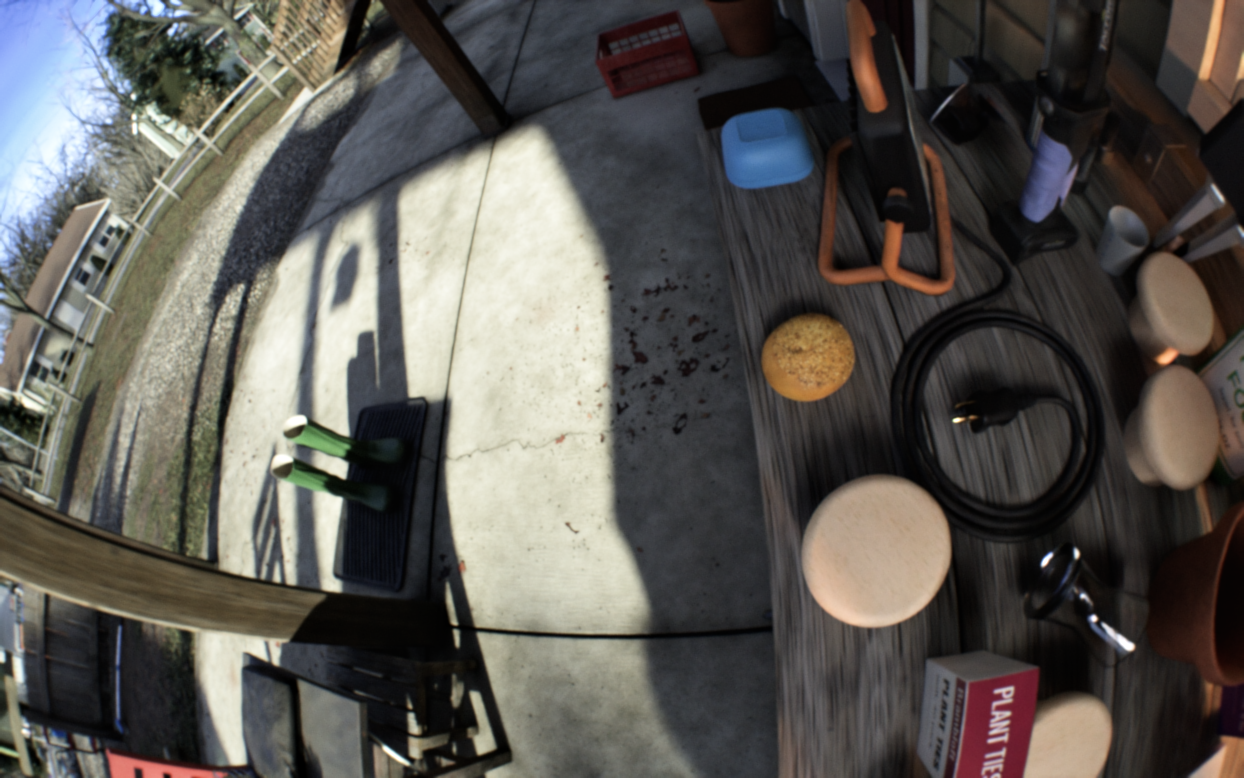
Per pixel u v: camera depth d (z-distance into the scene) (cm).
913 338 35.0
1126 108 26.2
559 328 164.0
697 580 112.4
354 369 201.5
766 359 37.2
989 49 58.2
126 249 1677.4
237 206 466.8
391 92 372.9
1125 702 14.4
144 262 840.4
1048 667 19.9
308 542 169.0
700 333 142.4
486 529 141.1
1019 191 35.4
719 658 101.5
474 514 145.0
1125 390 24.5
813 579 26.0
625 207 177.9
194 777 127.7
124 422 384.8
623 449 135.9
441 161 255.4
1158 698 12.3
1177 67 16.6
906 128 24.0
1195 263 22.4
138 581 53.8
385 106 358.1
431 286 203.3
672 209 168.5
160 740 159.8
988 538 26.0
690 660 103.7
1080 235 30.9
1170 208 24.5
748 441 123.2
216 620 67.3
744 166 46.0
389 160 290.6
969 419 28.5
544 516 135.9
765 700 92.5
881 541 25.0
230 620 70.4
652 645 108.8
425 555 145.2
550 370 157.7
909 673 24.8
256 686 72.6
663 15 200.0
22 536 32.4
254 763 64.4
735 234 46.3
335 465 180.5
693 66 197.4
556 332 163.7
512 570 132.0
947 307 34.7
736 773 85.7
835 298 39.3
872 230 40.6
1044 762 13.4
